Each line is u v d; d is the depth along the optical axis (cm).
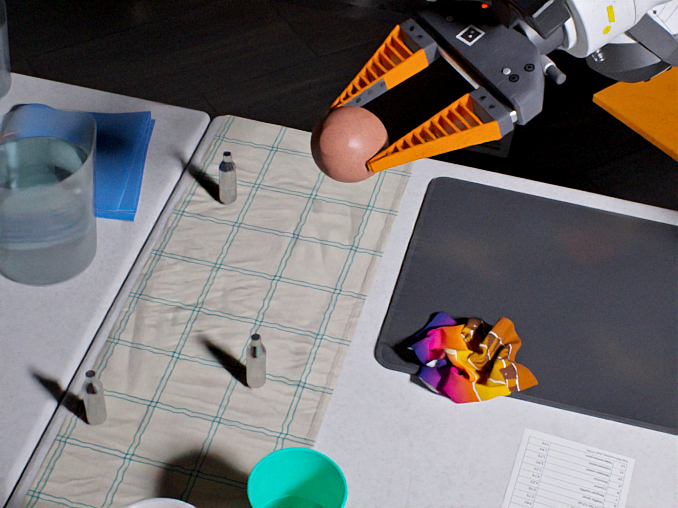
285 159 135.0
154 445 107.9
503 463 108.6
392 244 126.8
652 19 106.1
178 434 108.9
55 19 300.8
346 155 94.3
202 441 108.5
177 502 84.6
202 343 116.3
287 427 110.0
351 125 94.3
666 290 123.8
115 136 134.5
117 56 291.6
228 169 125.6
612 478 107.9
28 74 285.2
